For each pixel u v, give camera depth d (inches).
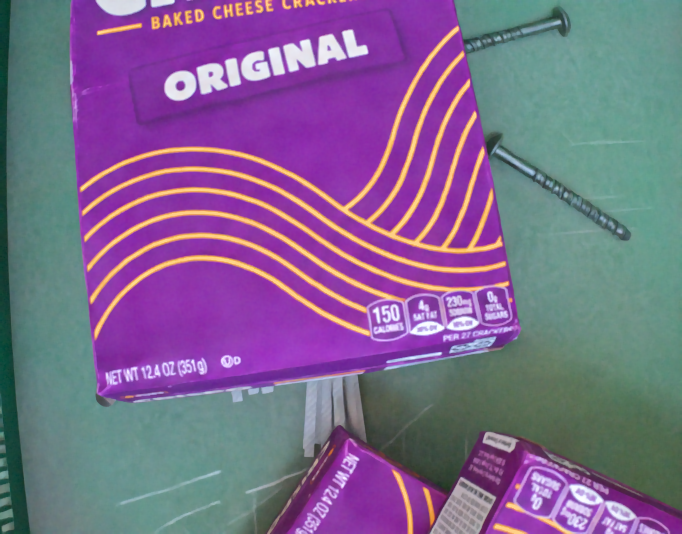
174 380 11.88
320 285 12.04
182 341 11.84
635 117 16.28
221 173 12.51
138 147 12.66
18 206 15.92
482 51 16.47
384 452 15.20
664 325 15.60
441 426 15.28
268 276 12.07
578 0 16.69
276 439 15.23
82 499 15.01
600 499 9.72
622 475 15.13
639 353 15.51
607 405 15.35
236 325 11.89
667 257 15.81
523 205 15.96
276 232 12.24
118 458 15.15
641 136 16.21
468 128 12.89
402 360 12.77
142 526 14.94
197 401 15.33
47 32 16.52
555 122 16.24
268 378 12.52
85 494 15.02
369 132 12.74
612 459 15.18
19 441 15.14
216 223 12.29
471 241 12.43
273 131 12.73
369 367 12.82
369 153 12.63
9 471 14.39
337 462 12.22
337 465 12.20
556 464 9.93
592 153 16.14
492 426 15.28
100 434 15.22
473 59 16.44
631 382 15.42
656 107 16.32
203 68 13.11
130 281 12.14
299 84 13.01
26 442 15.17
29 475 15.07
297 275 12.08
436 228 12.39
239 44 13.20
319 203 12.38
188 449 15.19
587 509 9.70
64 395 15.33
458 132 12.85
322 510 12.04
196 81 13.04
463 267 12.29
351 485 12.11
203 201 12.39
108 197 12.47
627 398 15.37
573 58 16.47
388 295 12.05
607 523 9.65
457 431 15.27
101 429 15.23
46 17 16.58
